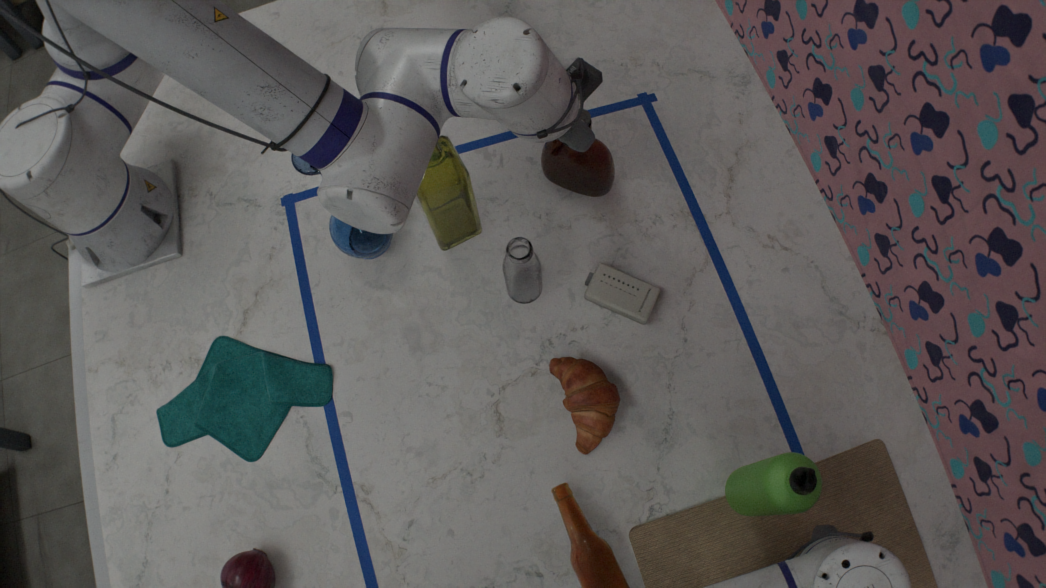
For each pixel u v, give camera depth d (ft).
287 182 3.685
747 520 2.942
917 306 2.899
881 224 3.015
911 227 2.785
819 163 3.420
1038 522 2.327
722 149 3.621
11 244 6.334
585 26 3.959
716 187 3.542
